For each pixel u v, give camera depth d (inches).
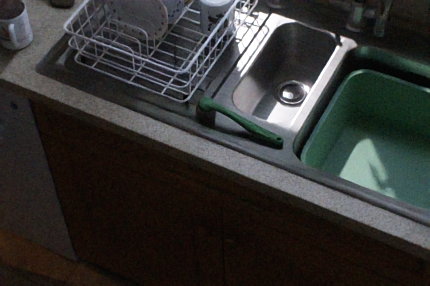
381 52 78.49
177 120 73.69
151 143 73.23
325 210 67.94
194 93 75.94
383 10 67.85
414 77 78.65
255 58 78.12
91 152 81.10
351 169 78.66
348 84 79.05
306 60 83.43
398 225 66.59
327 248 73.35
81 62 78.68
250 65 77.57
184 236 84.57
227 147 71.80
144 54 79.12
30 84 76.91
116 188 84.11
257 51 78.61
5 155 90.11
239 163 70.74
